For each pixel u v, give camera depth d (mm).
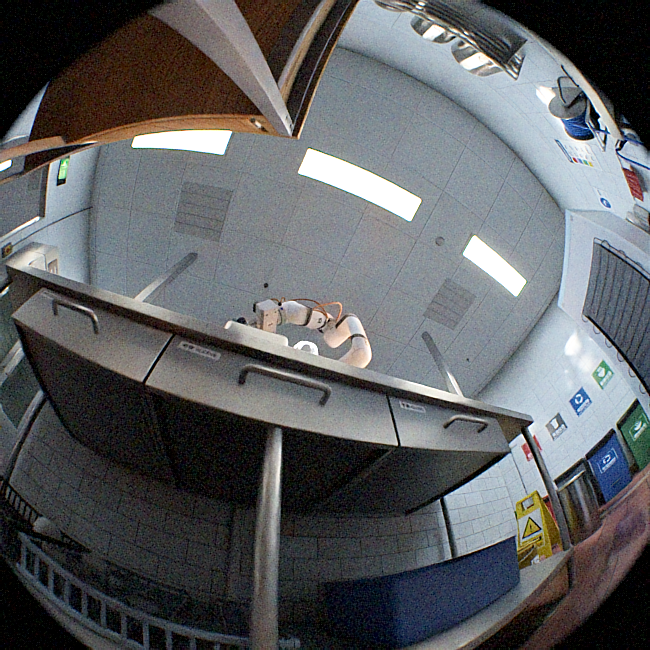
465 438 563
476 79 715
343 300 2729
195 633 127
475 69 465
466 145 1573
